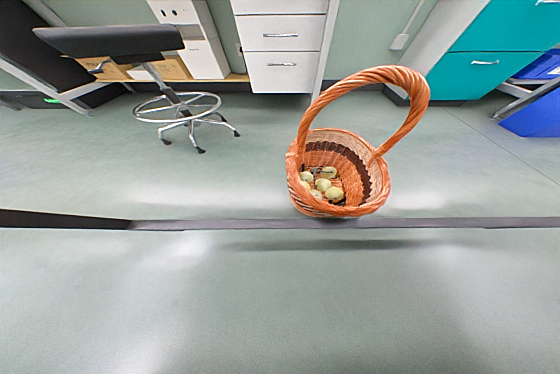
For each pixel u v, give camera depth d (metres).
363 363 0.317
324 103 0.215
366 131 0.918
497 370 0.309
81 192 0.624
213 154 0.783
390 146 0.310
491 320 0.359
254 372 0.310
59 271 0.434
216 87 1.357
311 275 0.422
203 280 0.417
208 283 0.412
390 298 0.387
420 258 0.449
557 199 0.583
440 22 0.813
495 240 0.482
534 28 0.681
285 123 0.991
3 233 0.511
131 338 0.344
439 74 0.882
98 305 0.383
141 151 0.805
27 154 0.796
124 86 1.364
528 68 0.917
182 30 0.930
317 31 0.608
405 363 0.316
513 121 0.890
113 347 0.335
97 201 0.594
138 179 0.670
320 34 0.617
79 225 0.250
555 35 0.703
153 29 0.400
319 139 0.513
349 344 0.335
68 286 0.410
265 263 0.443
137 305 0.382
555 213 0.543
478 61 0.813
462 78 0.902
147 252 0.466
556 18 0.649
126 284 0.412
